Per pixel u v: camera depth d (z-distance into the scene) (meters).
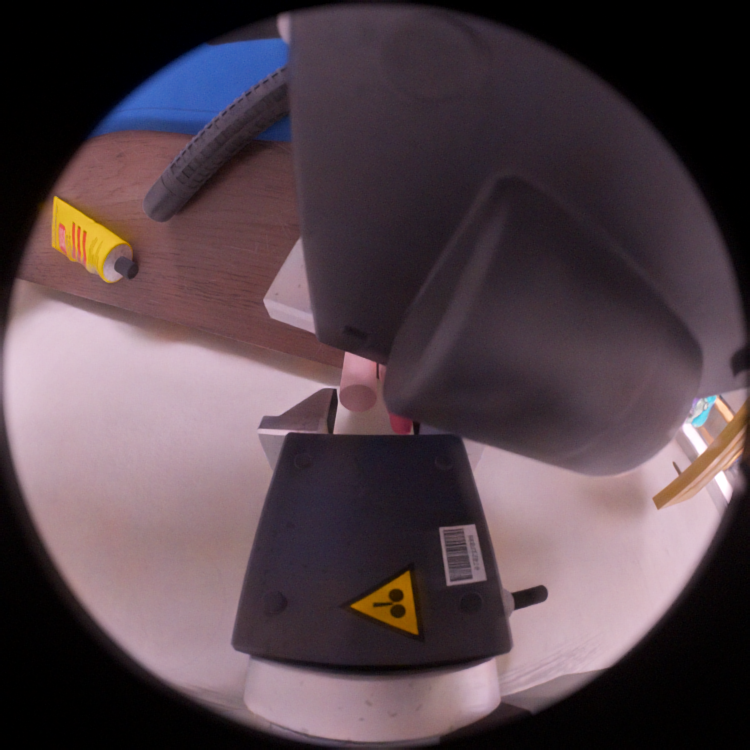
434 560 0.060
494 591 0.051
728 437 0.071
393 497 0.077
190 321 0.176
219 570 0.094
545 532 0.173
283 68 0.065
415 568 0.058
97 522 0.076
